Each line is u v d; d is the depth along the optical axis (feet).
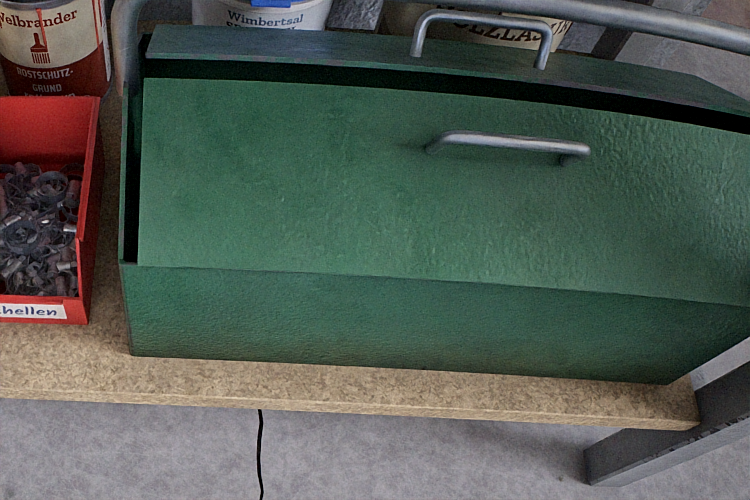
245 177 1.124
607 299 1.157
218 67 1.455
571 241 1.110
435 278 1.137
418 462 1.993
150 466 2.014
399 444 2.014
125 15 0.994
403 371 1.527
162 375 1.541
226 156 1.119
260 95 1.096
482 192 1.104
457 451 2.001
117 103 1.830
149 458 2.023
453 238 1.122
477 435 2.016
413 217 1.120
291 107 1.097
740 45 0.886
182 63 1.451
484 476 1.971
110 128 1.798
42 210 1.649
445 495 1.956
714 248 1.093
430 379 1.519
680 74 1.291
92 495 1.989
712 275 1.102
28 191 1.660
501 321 1.273
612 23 0.906
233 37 1.254
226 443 2.031
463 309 1.242
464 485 1.964
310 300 1.255
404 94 1.082
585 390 1.499
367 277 1.162
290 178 1.120
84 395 1.554
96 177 1.596
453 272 1.133
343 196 1.120
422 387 1.512
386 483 1.974
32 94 1.723
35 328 1.592
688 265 1.102
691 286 1.109
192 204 1.137
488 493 1.953
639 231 1.098
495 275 1.129
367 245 1.133
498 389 1.505
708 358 1.338
